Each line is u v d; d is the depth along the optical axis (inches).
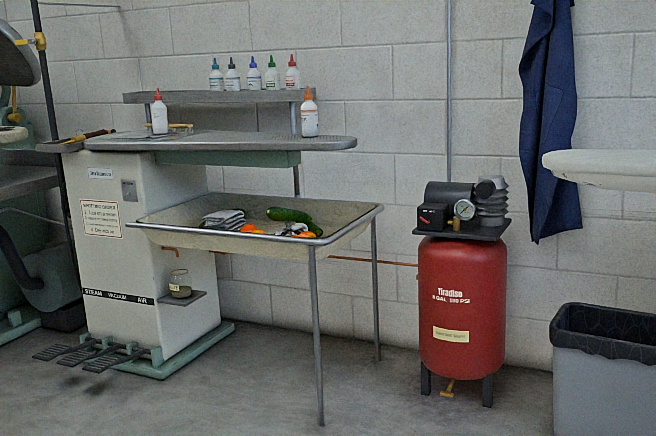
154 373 99.95
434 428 83.90
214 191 115.80
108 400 94.83
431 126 95.28
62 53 123.60
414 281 102.77
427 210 83.86
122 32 116.04
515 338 97.70
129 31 115.30
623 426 74.98
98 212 99.95
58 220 135.65
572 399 77.39
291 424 86.42
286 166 86.76
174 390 96.72
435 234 83.98
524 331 96.80
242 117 109.33
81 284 105.85
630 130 83.77
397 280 104.06
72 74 123.80
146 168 95.28
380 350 106.11
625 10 80.67
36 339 116.99
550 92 81.58
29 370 105.32
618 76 82.83
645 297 88.04
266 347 109.24
